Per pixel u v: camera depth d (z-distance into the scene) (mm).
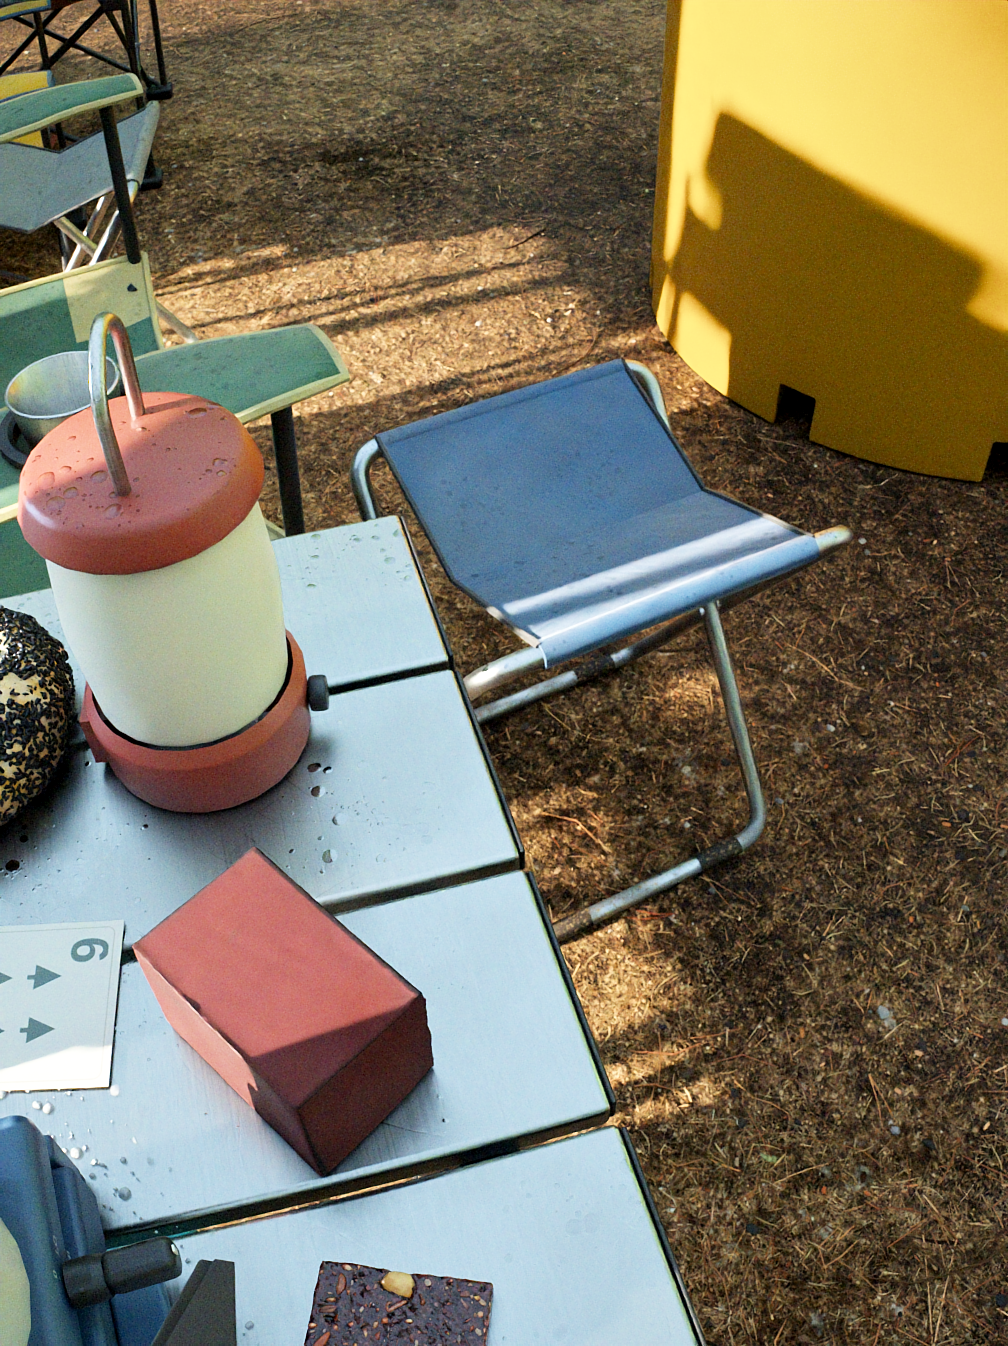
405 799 453
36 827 444
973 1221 1011
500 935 414
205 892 365
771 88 1453
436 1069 381
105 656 389
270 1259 339
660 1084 1111
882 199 1443
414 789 456
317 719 479
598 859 1280
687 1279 987
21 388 770
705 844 1292
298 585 530
